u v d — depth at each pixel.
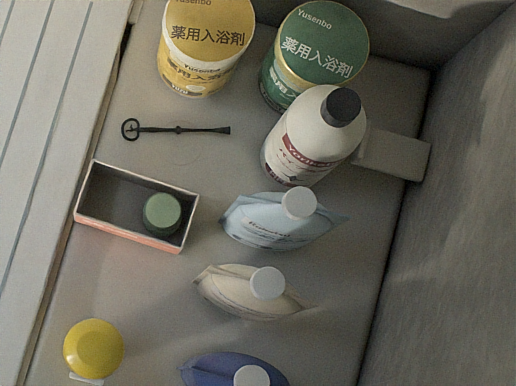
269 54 1.175
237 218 1.116
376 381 1.126
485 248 0.905
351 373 1.193
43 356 1.197
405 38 1.199
